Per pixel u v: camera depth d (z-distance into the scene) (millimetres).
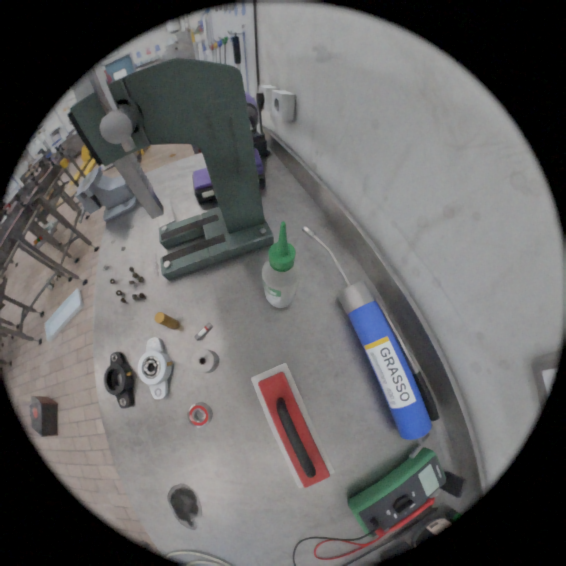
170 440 230
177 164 551
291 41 223
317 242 353
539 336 90
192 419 238
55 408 820
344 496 194
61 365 1010
